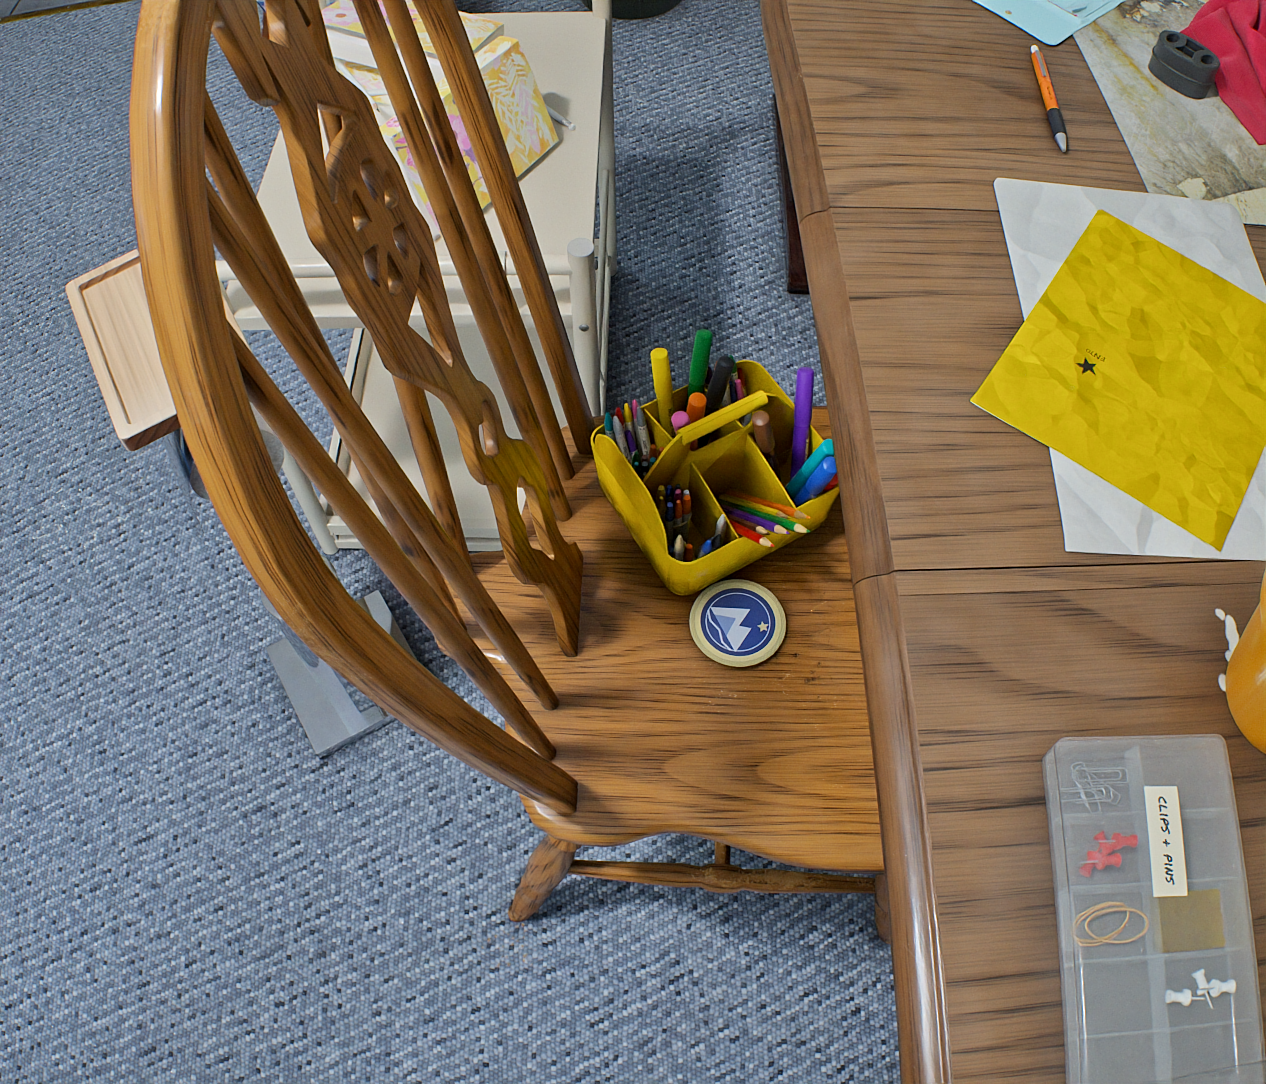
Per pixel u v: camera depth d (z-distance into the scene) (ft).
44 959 4.013
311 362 1.589
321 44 1.763
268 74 1.461
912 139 2.688
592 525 3.287
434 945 4.066
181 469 2.901
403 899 4.160
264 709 4.577
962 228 2.523
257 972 4.010
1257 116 2.756
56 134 6.648
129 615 4.817
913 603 2.028
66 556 4.984
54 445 5.322
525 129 3.746
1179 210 2.550
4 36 7.375
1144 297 2.399
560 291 3.544
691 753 2.941
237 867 4.227
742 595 3.153
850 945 4.020
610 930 4.085
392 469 1.877
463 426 2.282
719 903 4.126
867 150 2.665
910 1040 1.662
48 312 5.802
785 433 3.205
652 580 3.207
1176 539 2.075
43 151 6.564
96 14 7.403
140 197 1.185
